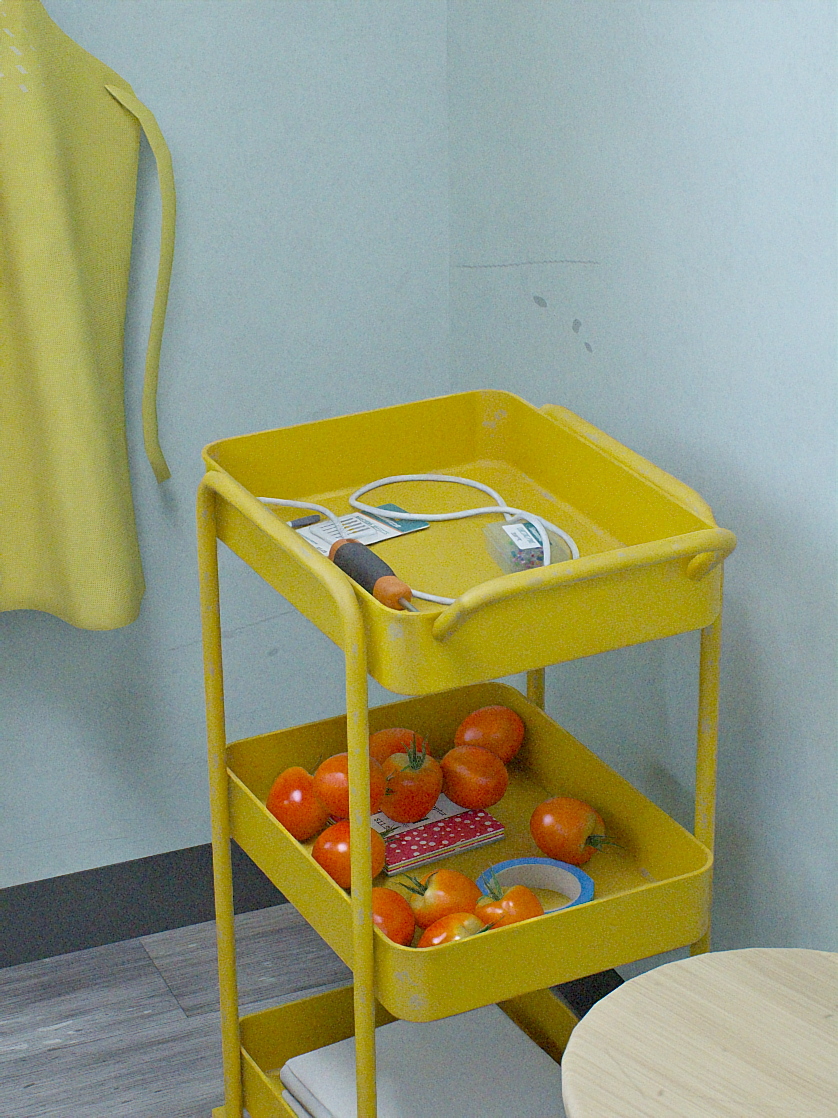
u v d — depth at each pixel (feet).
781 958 6.543
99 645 9.806
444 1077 8.633
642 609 7.308
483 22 9.141
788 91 7.382
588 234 8.678
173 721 10.045
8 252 8.706
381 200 9.580
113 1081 9.495
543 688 8.702
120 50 9.004
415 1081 8.615
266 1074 8.989
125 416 9.508
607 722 9.192
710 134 7.826
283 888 8.089
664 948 7.794
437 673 7.076
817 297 7.429
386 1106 8.493
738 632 8.198
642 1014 6.338
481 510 8.105
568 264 8.854
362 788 7.273
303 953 10.216
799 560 7.775
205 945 10.273
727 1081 6.102
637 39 8.140
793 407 7.655
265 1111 8.635
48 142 8.572
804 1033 6.267
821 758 7.857
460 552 7.901
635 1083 6.095
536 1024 9.109
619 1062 6.167
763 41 7.459
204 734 10.118
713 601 7.422
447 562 7.840
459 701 8.800
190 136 9.212
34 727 9.828
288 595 7.590
